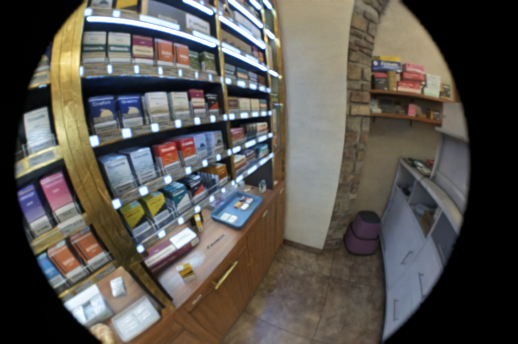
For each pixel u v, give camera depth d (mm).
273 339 701
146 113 370
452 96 571
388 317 494
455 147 412
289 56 962
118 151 399
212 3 419
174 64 378
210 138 557
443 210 409
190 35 368
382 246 1152
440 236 382
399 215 1007
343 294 923
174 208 452
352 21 673
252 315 910
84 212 229
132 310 339
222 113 577
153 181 352
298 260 1373
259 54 779
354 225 1355
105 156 340
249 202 966
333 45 778
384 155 1208
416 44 646
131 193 304
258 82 807
